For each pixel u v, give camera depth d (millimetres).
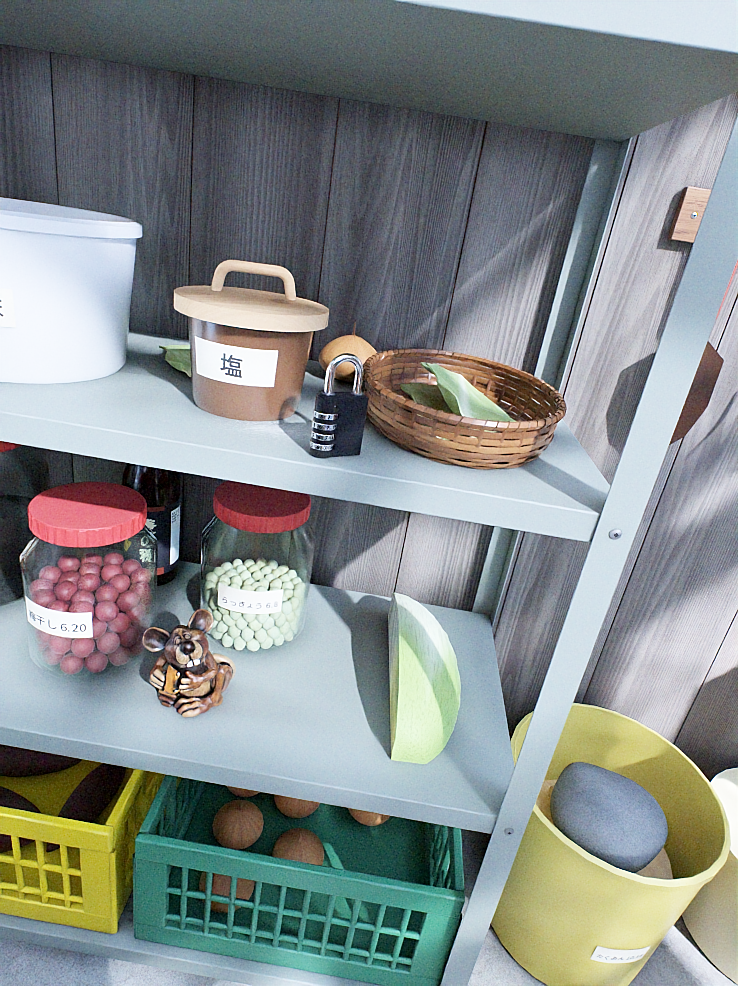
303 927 766
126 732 669
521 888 878
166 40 571
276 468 504
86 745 652
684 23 365
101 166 790
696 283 418
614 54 406
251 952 793
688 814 937
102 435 506
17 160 796
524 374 726
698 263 413
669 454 875
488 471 546
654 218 758
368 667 824
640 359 827
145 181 792
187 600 899
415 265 804
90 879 763
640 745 1010
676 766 965
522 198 762
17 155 793
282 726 709
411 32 429
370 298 826
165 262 831
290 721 717
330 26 445
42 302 546
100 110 764
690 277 417
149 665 766
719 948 947
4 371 564
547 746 593
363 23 426
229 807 937
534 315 816
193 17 480
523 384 731
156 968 849
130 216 811
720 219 402
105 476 969
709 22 364
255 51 558
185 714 694
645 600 973
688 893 785
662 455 468
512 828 641
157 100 754
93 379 619
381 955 777
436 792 657
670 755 974
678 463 879
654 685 1036
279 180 778
